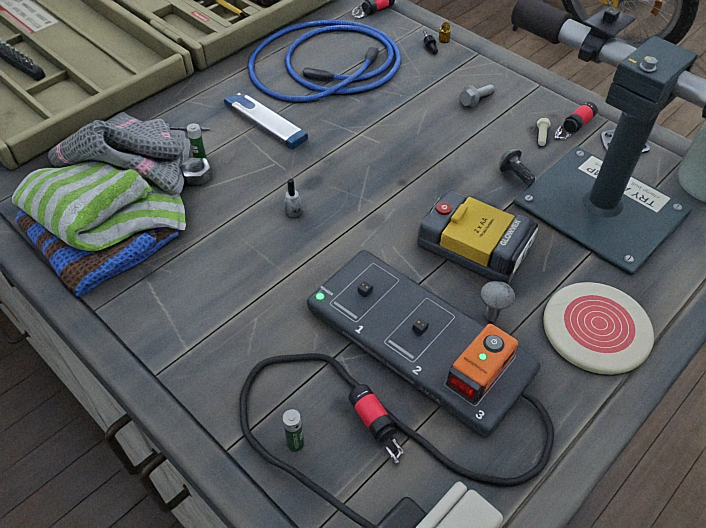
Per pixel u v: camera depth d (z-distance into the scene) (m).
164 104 0.850
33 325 1.094
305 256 0.693
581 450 0.561
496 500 0.534
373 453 0.558
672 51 0.590
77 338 0.628
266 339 0.629
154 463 0.681
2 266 0.688
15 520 1.384
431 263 0.688
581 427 0.574
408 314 0.623
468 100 0.835
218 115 0.837
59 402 1.554
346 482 0.543
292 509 0.529
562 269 0.684
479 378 0.551
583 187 0.751
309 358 0.611
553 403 0.588
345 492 0.537
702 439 1.504
